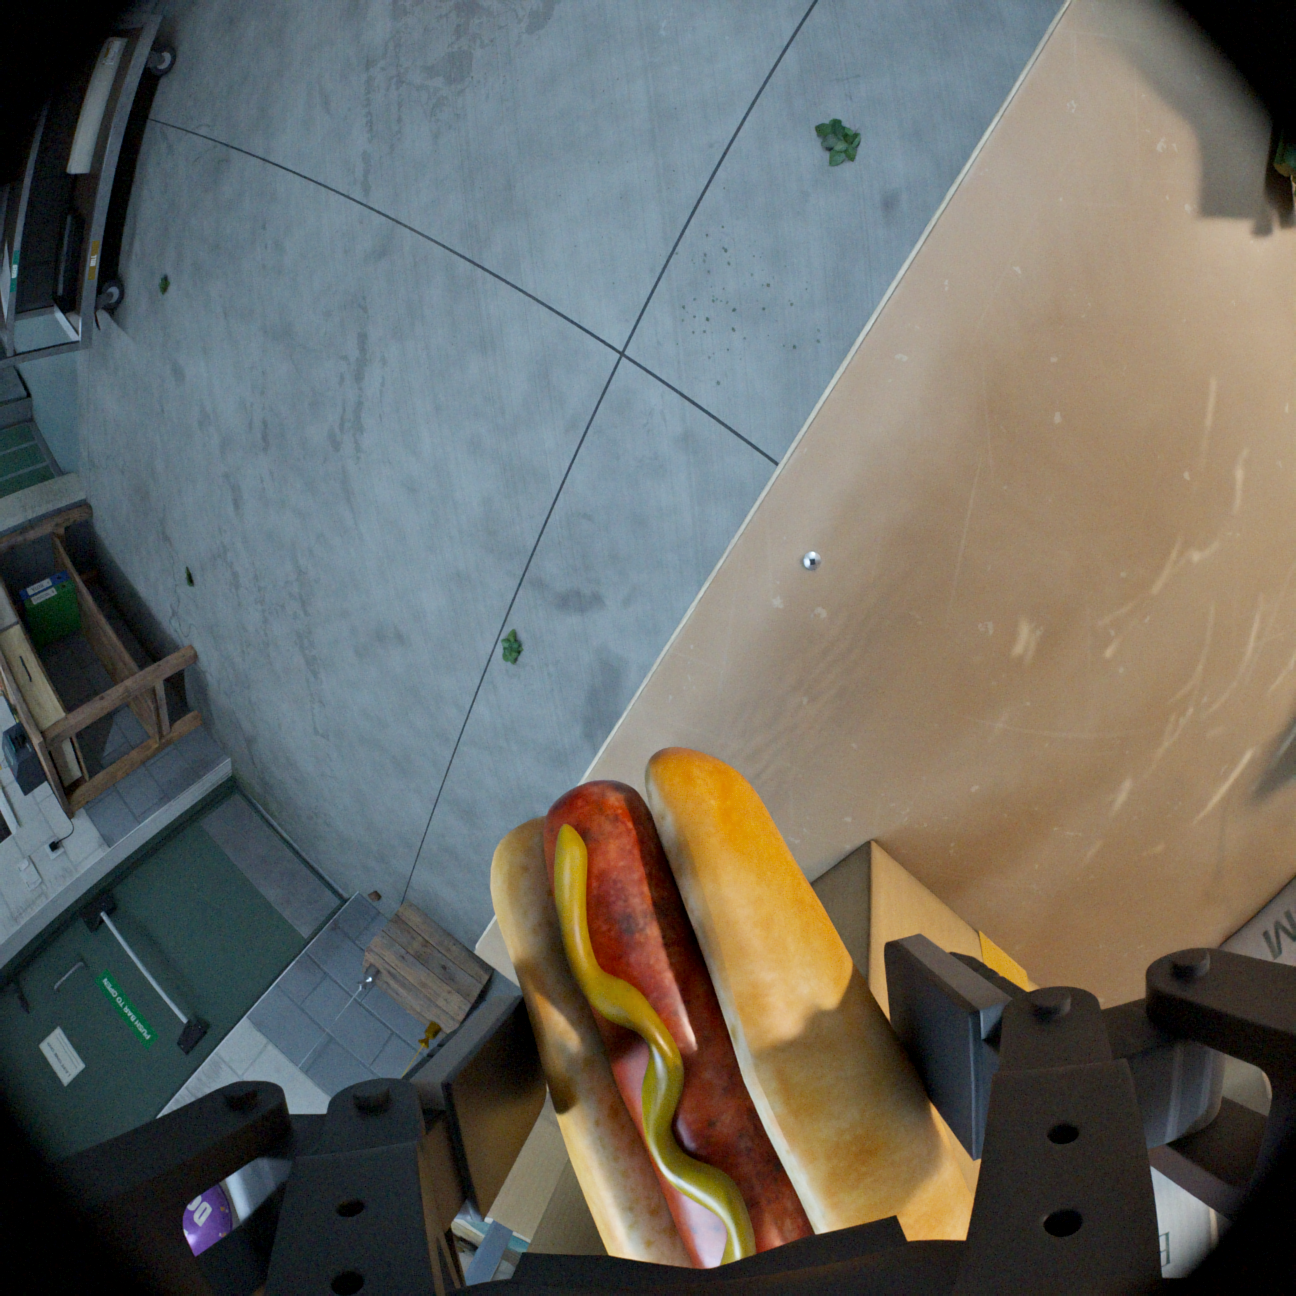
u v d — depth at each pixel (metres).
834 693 0.216
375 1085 0.053
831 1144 0.059
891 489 0.180
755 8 0.689
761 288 0.916
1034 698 0.187
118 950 1.619
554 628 1.363
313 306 1.238
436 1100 0.059
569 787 1.561
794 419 0.991
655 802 0.085
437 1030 1.991
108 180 1.094
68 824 1.651
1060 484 0.157
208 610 1.975
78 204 1.159
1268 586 0.134
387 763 1.848
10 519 1.732
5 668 1.400
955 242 0.141
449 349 1.165
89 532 2.327
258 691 2.033
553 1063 0.076
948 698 0.200
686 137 0.839
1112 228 0.118
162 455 1.737
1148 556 0.153
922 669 0.200
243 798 2.506
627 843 0.085
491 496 1.279
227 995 1.834
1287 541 0.125
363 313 1.199
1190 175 0.097
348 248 1.139
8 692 1.485
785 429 1.004
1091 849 0.199
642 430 1.098
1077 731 0.185
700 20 0.727
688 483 1.110
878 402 0.170
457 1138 0.057
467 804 1.766
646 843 0.087
